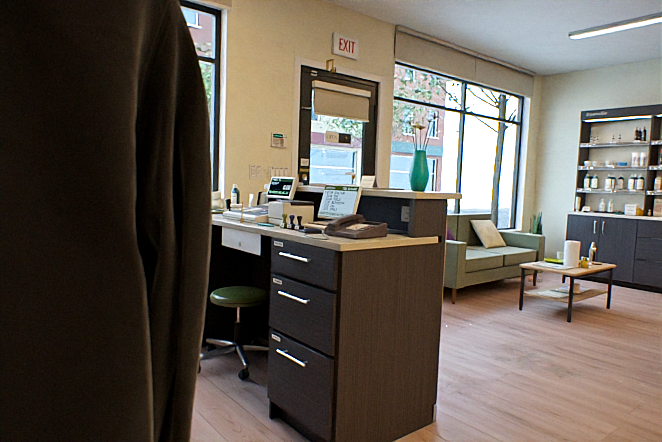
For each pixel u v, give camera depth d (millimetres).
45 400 366
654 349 3410
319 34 4207
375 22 4618
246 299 2699
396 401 2056
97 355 374
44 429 366
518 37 5044
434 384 2220
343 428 1866
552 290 4444
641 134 5709
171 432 424
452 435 2134
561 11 4267
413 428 2148
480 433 2160
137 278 382
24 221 349
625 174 5922
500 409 2401
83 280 372
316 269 1883
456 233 5413
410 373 2100
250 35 3780
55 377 368
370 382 1942
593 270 4196
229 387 2543
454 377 2783
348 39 4363
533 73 6469
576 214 5974
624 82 5918
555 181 6618
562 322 4022
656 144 5421
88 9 348
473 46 5425
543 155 6743
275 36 3926
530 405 2458
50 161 354
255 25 3801
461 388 2634
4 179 339
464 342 3415
